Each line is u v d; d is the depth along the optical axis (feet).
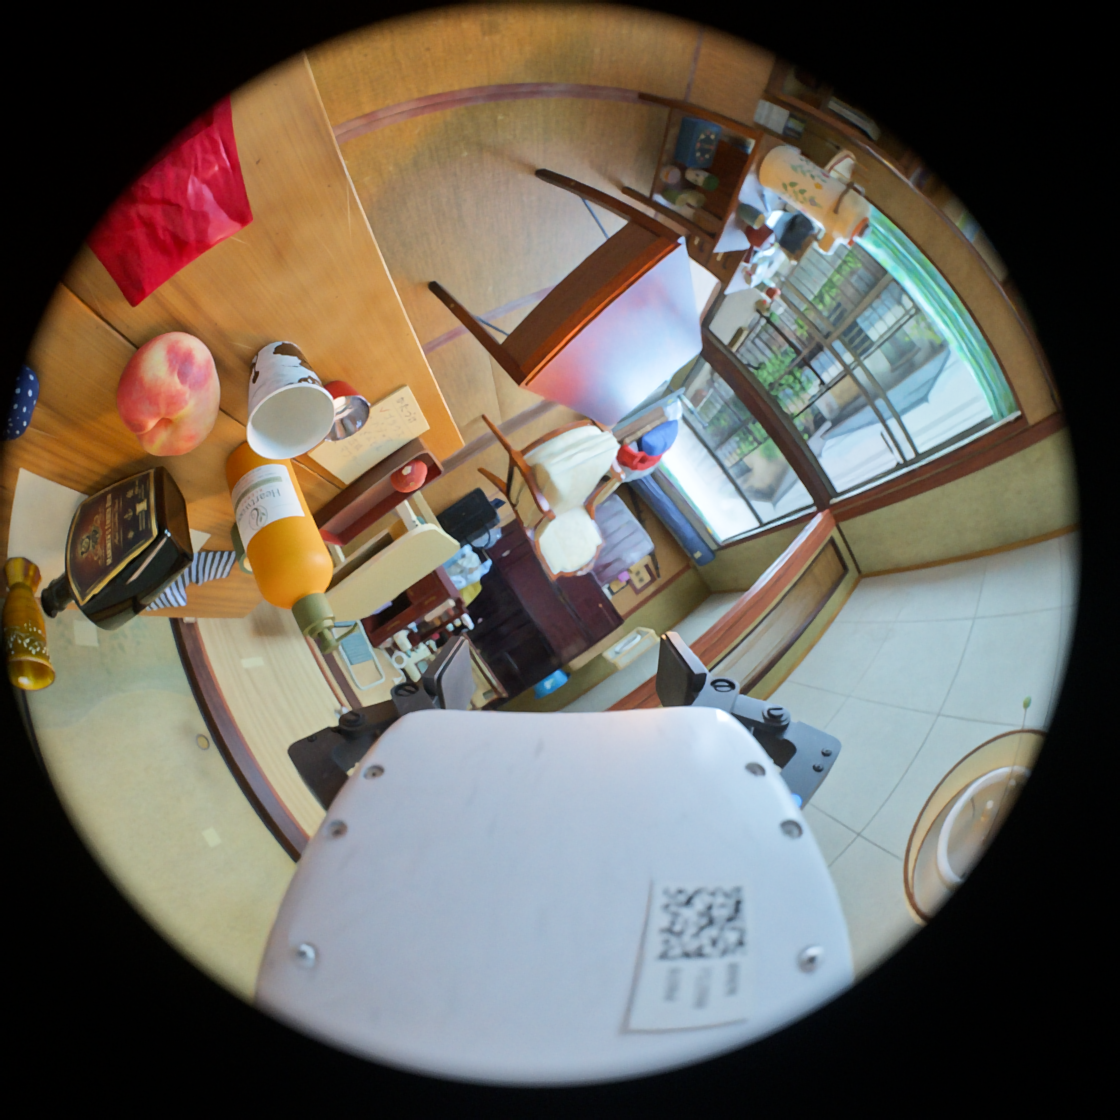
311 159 0.243
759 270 3.239
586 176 2.092
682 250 1.678
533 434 7.682
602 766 0.189
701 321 6.743
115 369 0.247
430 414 1.417
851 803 1.971
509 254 2.848
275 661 4.300
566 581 13.028
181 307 0.317
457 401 4.923
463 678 0.446
